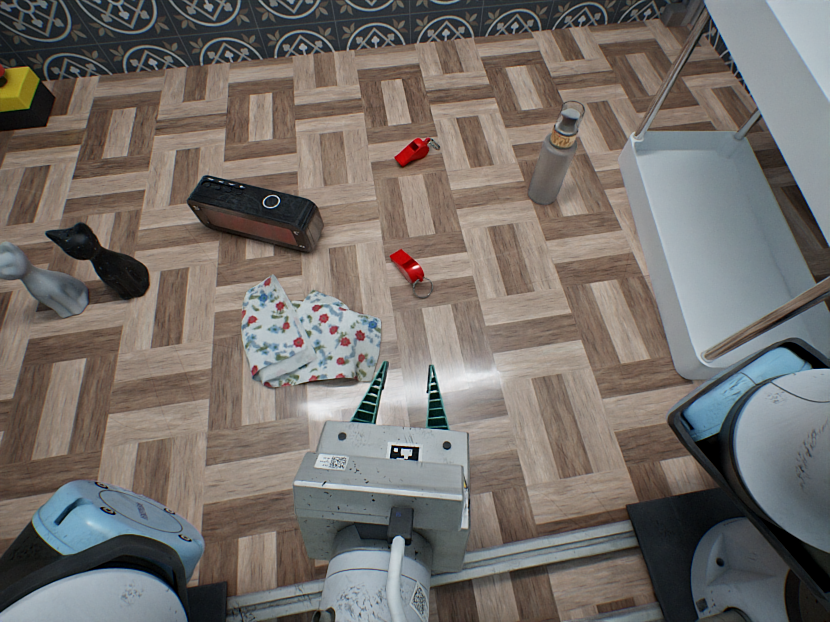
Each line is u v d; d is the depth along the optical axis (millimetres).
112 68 703
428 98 685
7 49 653
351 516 227
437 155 629
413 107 675
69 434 449
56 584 182
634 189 574
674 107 675
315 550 288
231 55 715
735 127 655
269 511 416
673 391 470
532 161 623
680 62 485
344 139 643
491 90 693
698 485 427
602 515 414
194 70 716
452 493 220
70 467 434
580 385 473
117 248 554
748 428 224
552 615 379
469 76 709
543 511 416
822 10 399
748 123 562
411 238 562
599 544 386
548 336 499
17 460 437
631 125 657
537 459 438
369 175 611
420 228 569
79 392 469
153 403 463
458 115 667
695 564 369
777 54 342
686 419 279
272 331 486
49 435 448
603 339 497
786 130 333
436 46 745
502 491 424
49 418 456
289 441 446
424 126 656
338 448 298
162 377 476
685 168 603
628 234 565
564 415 458
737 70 703
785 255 519
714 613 337
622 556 399
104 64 695
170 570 229
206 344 494
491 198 592
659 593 364
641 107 675
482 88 695
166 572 227
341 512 227
